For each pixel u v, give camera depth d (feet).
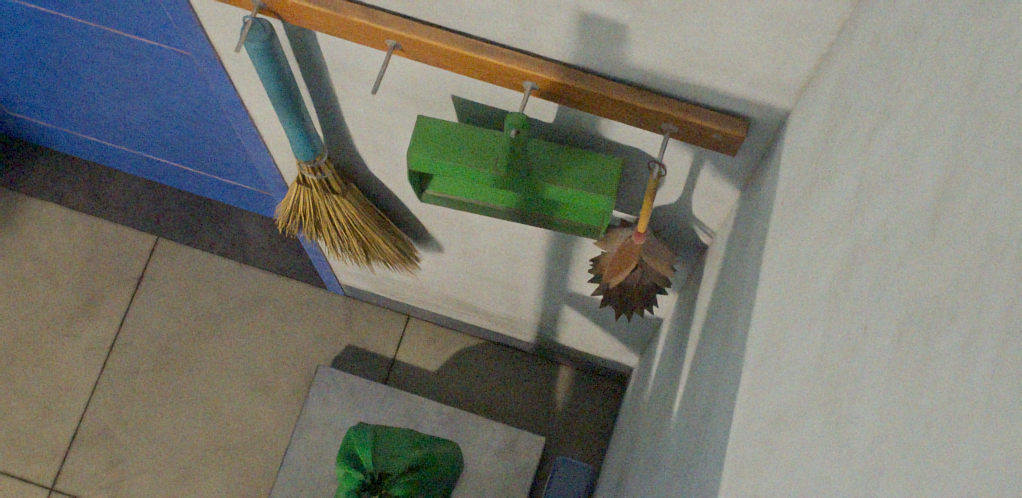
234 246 8.992
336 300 8.891
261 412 8.666
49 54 6.896
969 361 1.310
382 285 8.167
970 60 1.719
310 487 8.272
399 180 5.736
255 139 5.796
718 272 4.410
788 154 3.456
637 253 4.698
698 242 5.214
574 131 4.454
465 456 8.340
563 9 3.571
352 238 6.308
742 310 3.378
